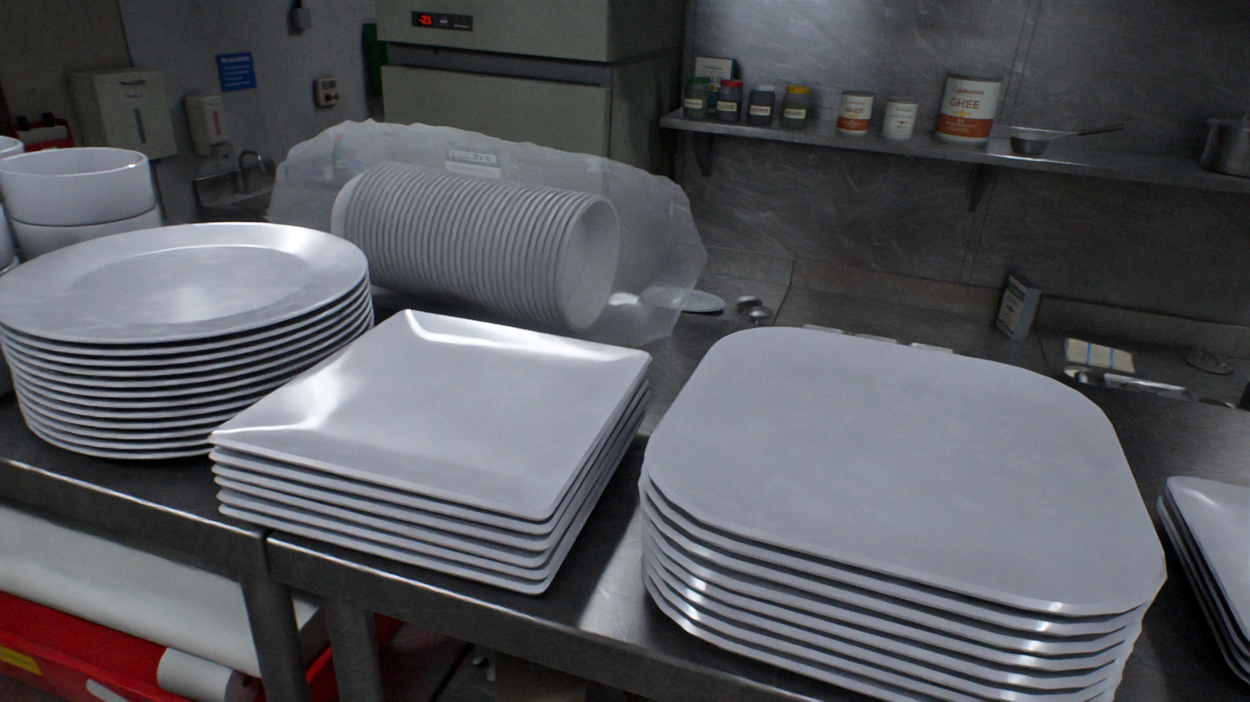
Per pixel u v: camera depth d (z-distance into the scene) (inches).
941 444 19.21
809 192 113.19
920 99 103.66
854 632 15.44
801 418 20.04
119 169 29.32
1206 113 94.37
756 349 23.41
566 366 24.44
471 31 88.26
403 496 18.10
